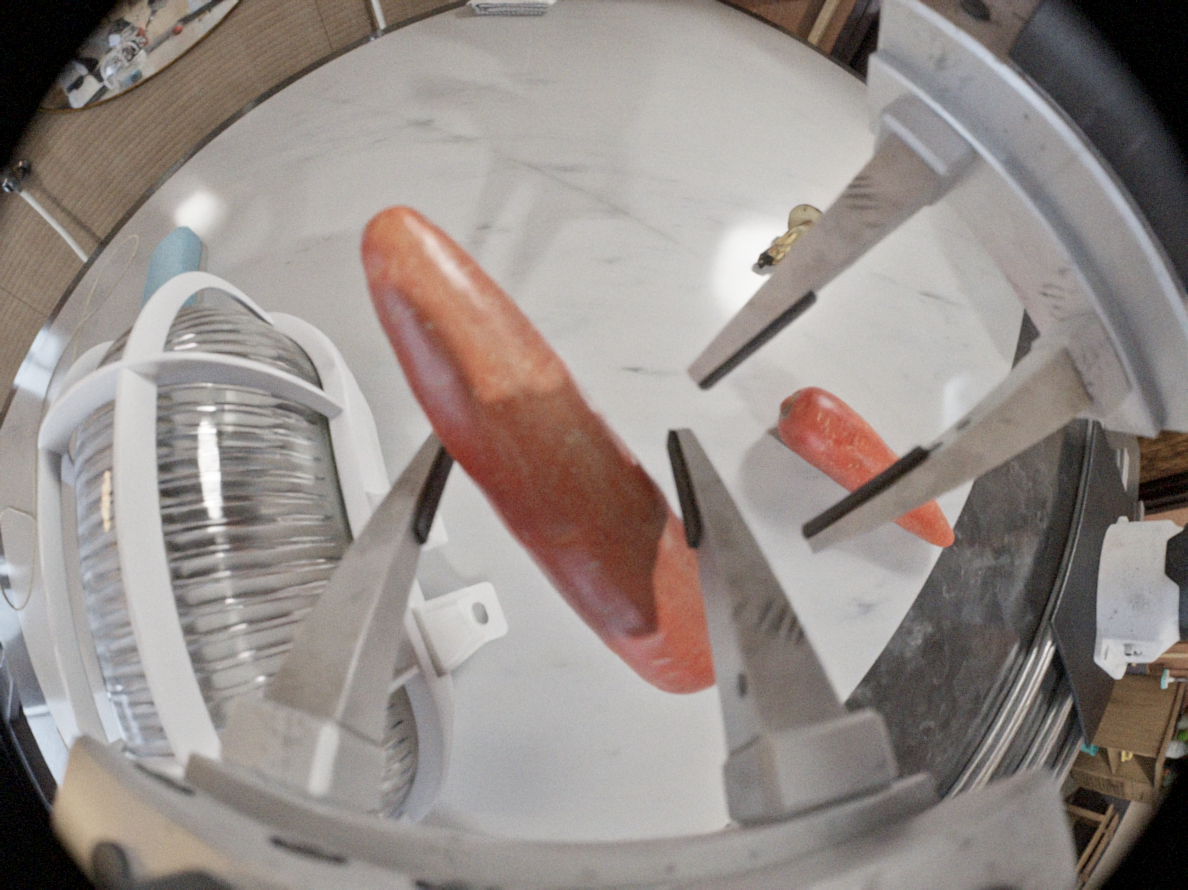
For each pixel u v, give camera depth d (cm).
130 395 6.1
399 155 25.3
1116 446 28.8
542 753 18.0
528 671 19.0
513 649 19.1
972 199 5.7
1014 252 5.5
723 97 30.3
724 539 7.0
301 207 23.7
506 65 29.2
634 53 31.3
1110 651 18.4
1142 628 13.9
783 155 28.8
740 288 24.7
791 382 23.6
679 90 29.9
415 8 55.9
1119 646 17.5
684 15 36.0
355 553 6.4
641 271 24.2
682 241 25.1
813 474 22.4
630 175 26.2
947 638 21.1
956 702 20.1
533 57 29.8
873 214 6.0
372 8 48.7
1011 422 5.4
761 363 23.6
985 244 6.9
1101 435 24.8
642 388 22.6
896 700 19.9
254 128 26.0
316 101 27.1
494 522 20.4
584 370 22.5
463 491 20.6
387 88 27.6
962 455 6.0
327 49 50.8
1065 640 19.1
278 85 28.2
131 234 22.3
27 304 24.7
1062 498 25.0
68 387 6.5
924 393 24.7
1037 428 5.1
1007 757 19.0
